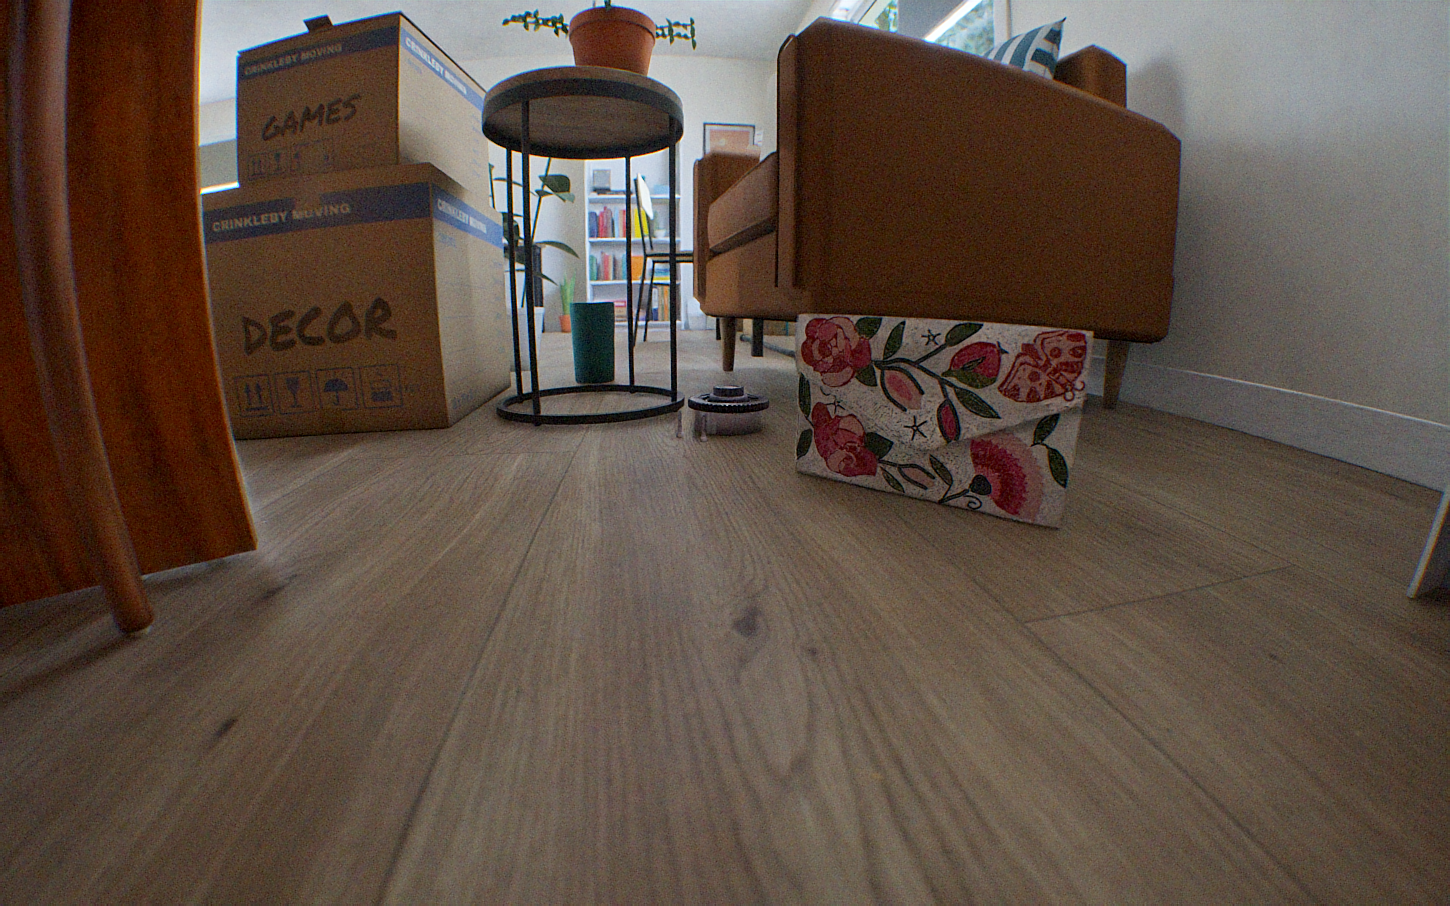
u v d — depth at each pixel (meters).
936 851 0.151
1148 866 0.131
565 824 0.164
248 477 0.532
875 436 0.494
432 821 0.159
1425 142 0.421
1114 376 0.985
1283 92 0.627
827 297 0.720
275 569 0.326
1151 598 0.294
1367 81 0.479
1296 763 0.154
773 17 3.328
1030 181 0.735
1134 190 0.786
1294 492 0.485
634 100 0.672
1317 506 0.438
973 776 0.181
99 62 0.198
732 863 0.151
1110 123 0.738
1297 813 0.132
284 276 0.663
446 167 0.810
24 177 0.146
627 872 0.147
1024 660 0.248
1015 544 0.383
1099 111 0.727
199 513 0.310
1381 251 0.527
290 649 0.243
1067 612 0.288
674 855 0.154
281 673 0.223
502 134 0.821
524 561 0.359
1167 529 0.399
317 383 0.717
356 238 0.670
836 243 0.697
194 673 0.212
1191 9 0.757
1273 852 0.122
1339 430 0.626
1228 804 0.145
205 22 2.333
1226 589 0.295
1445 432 0.455
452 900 0.131
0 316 0.198
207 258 0.628
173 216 0.259
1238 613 0.266
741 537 0.403
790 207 0.712
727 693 0.234
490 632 0.275
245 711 0.194
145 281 0.257
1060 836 0.149
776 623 0.290
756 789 0.181
